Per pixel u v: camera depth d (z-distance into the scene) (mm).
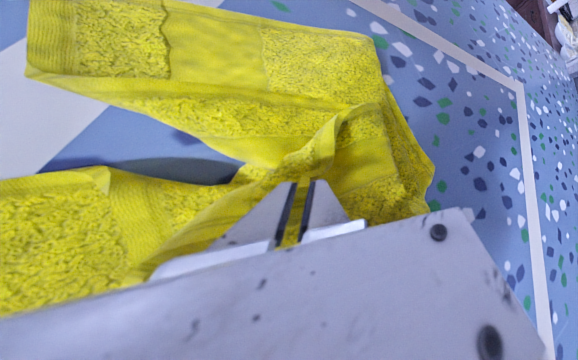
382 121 122
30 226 59
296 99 100
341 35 139
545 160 313
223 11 106
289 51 118
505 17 409
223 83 97
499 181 220
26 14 72
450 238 58
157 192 66
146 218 63
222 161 91
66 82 62
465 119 216
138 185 65
